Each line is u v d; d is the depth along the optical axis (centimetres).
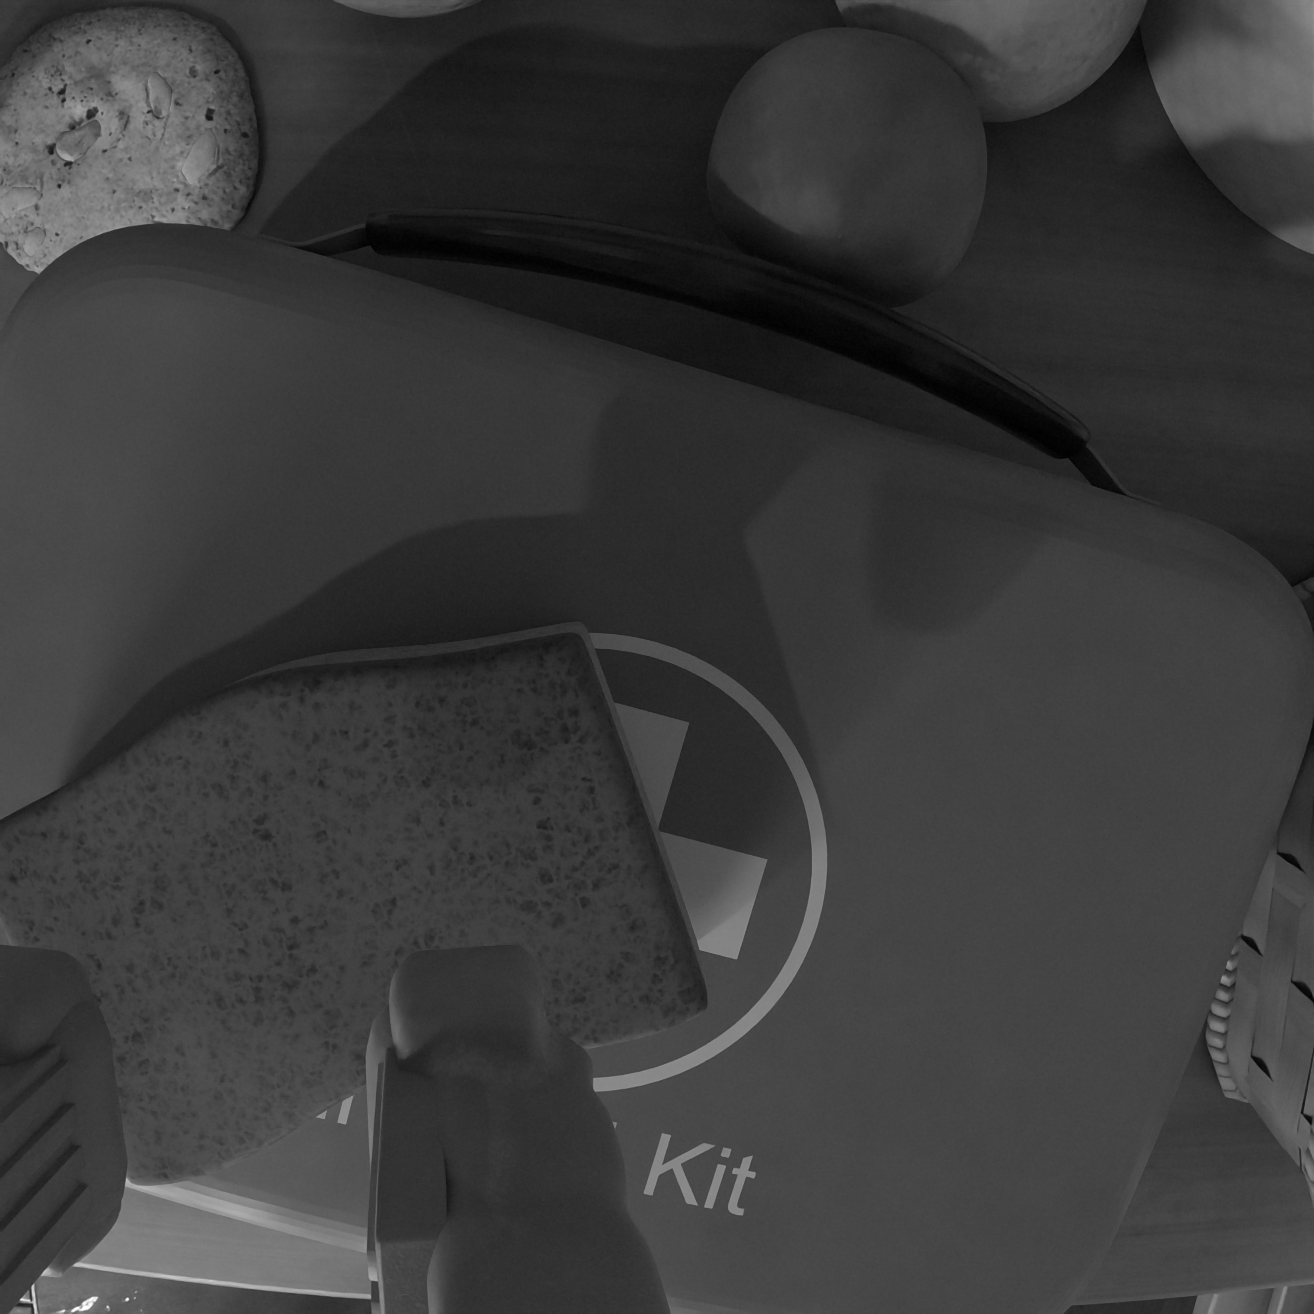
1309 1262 31.5
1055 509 19.2
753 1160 20.5
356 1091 17.0
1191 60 23.6
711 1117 20.3
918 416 26.5
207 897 16.4
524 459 18.4
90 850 16.2
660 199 25.4
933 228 20.5
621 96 24.9
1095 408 26.8
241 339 17.9
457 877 16.5
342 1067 16.9
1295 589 27.2
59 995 10.9
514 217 19.2
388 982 16.7
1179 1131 30.3
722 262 19.5
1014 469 19.5
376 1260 8.3
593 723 16.3
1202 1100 30.2
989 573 19.1
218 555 18.4
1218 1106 30.2
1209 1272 31.3
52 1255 10.3
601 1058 20.1
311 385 18.0
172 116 23.6
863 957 20.1
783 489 18.7
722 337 26.0
